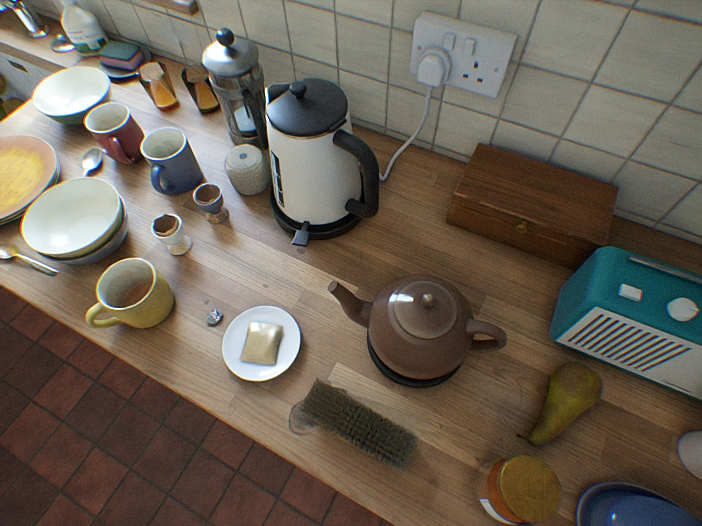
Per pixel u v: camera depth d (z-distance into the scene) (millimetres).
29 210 696
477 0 578
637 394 598
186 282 711
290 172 634
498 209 663
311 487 1361
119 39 1047
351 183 687
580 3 524
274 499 1348
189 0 821
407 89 750
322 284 701
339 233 738
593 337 578
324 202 679
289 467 1392
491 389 608
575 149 685
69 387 1547
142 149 739
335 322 666
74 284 716
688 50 509
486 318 662
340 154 622
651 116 589
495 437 576
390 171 817
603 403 593
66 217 739
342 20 704
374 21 677
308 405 587
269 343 635
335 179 650
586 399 546
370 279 702
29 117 928
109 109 809
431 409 597
